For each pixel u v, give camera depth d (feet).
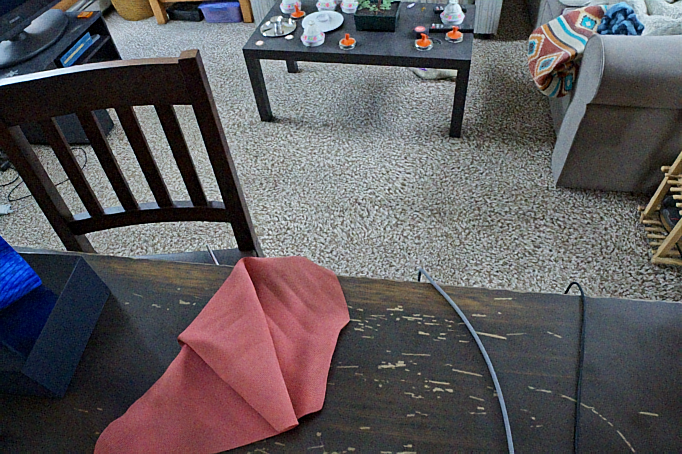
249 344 1.672
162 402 1.590
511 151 6.649
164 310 1.916
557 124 6.525
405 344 1.724
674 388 1.522
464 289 1.854
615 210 5.775
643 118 4.964
